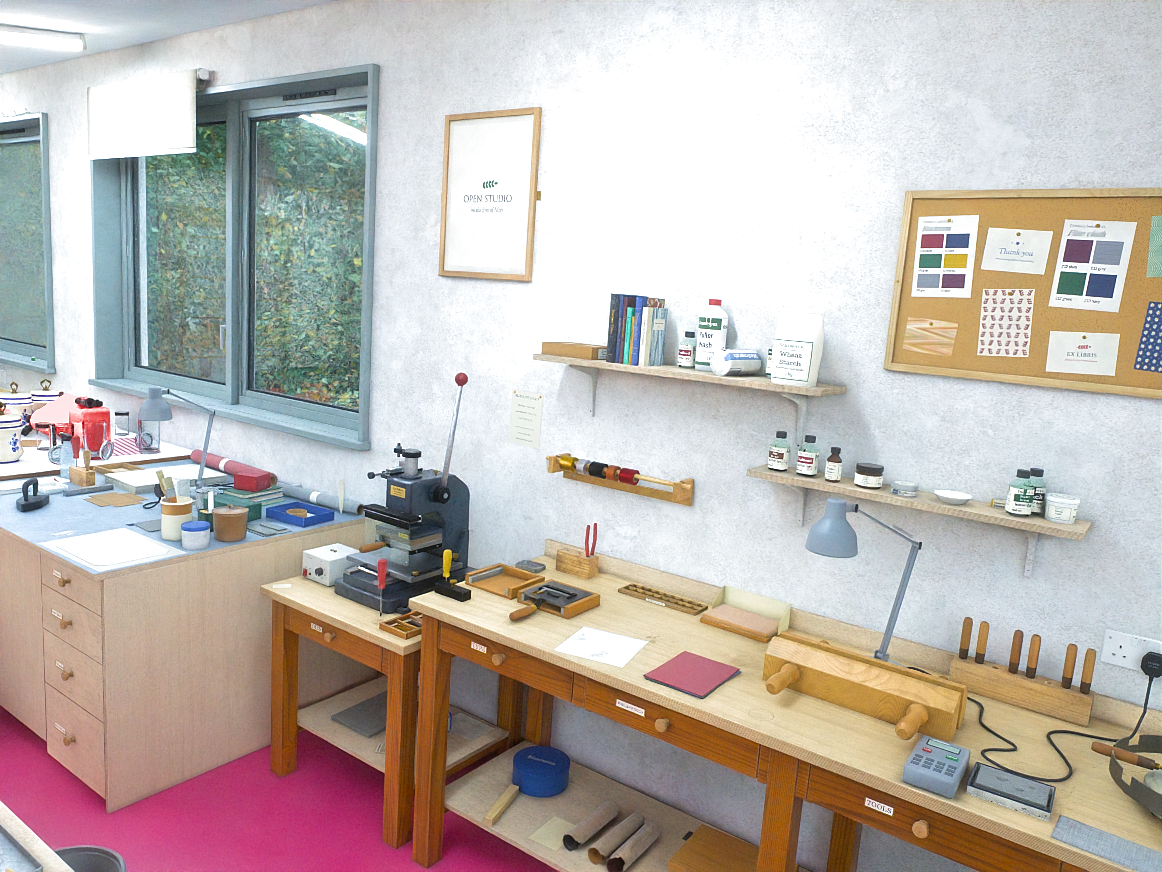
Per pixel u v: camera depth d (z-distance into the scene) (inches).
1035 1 82.53
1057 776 72.37
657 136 108.06
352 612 113.58
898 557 95.03
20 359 226.47
